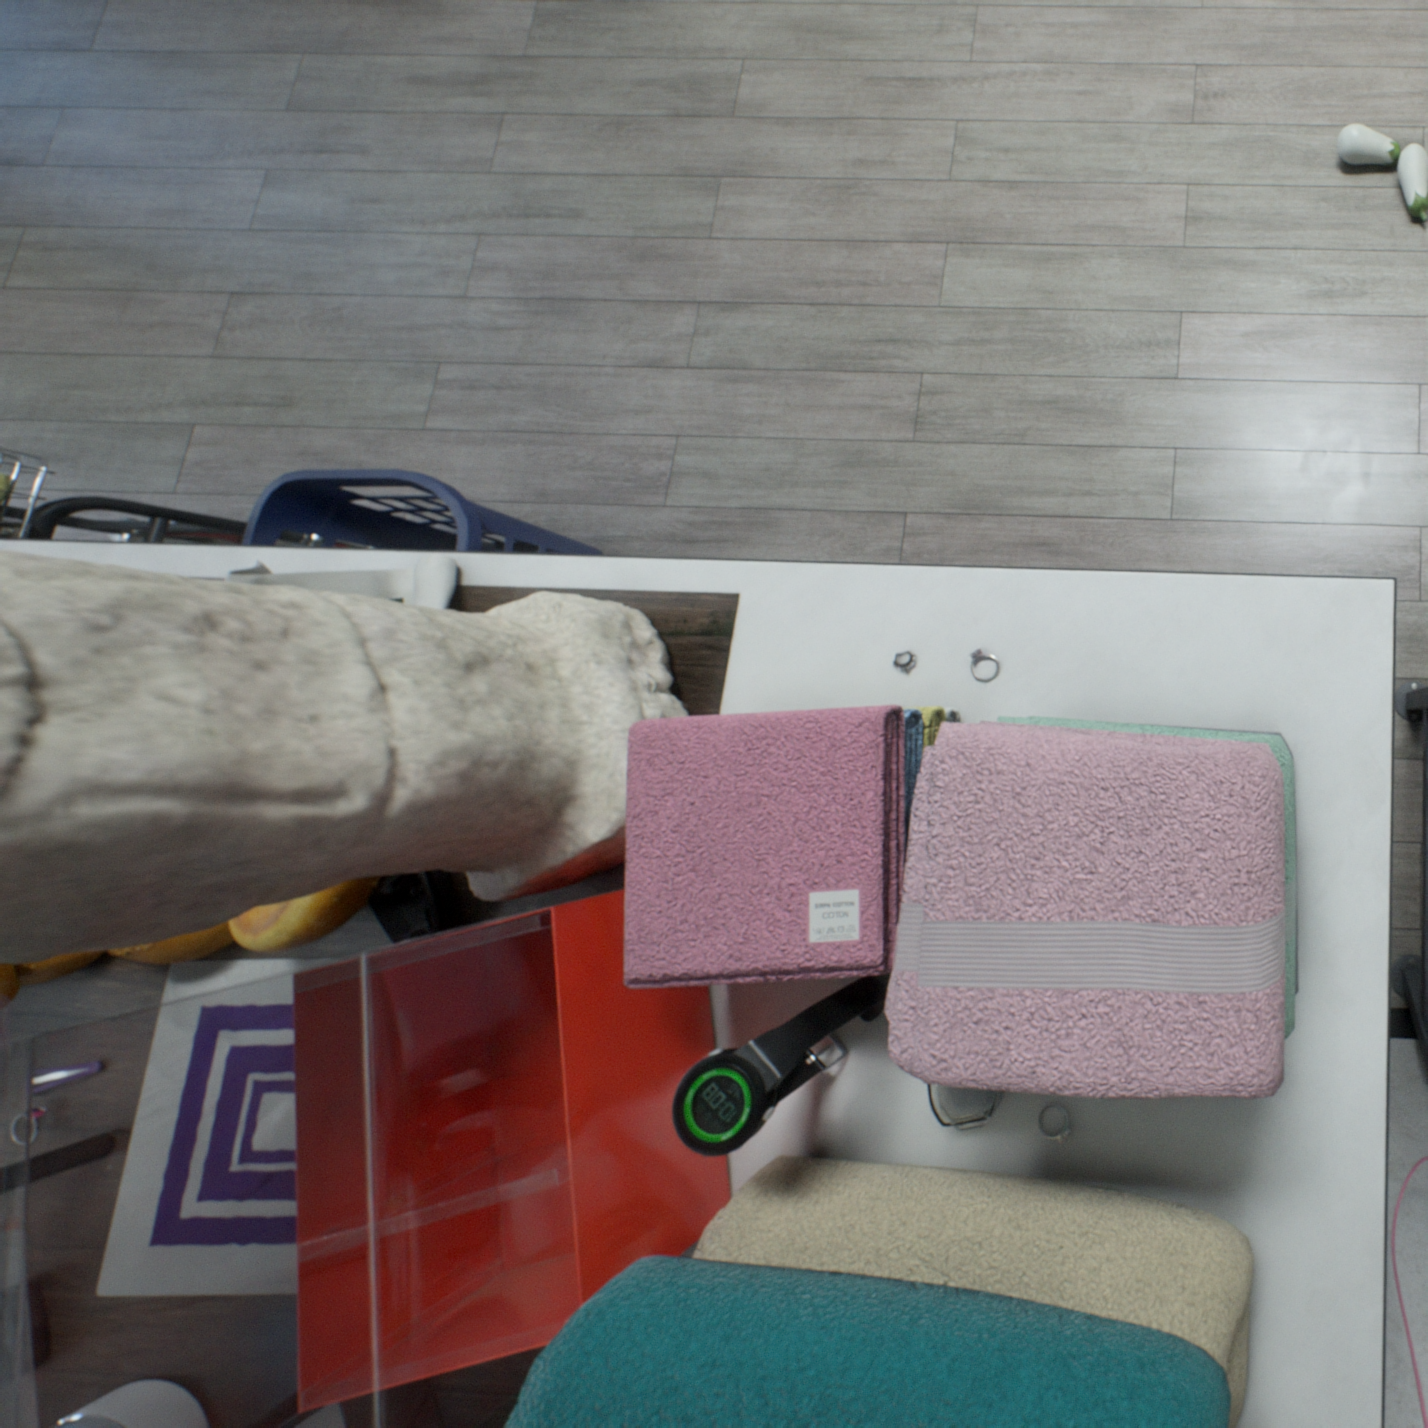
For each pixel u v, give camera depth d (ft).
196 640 0.790
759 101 4.862
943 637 1.353
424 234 4.736
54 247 4.768
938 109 4.828
